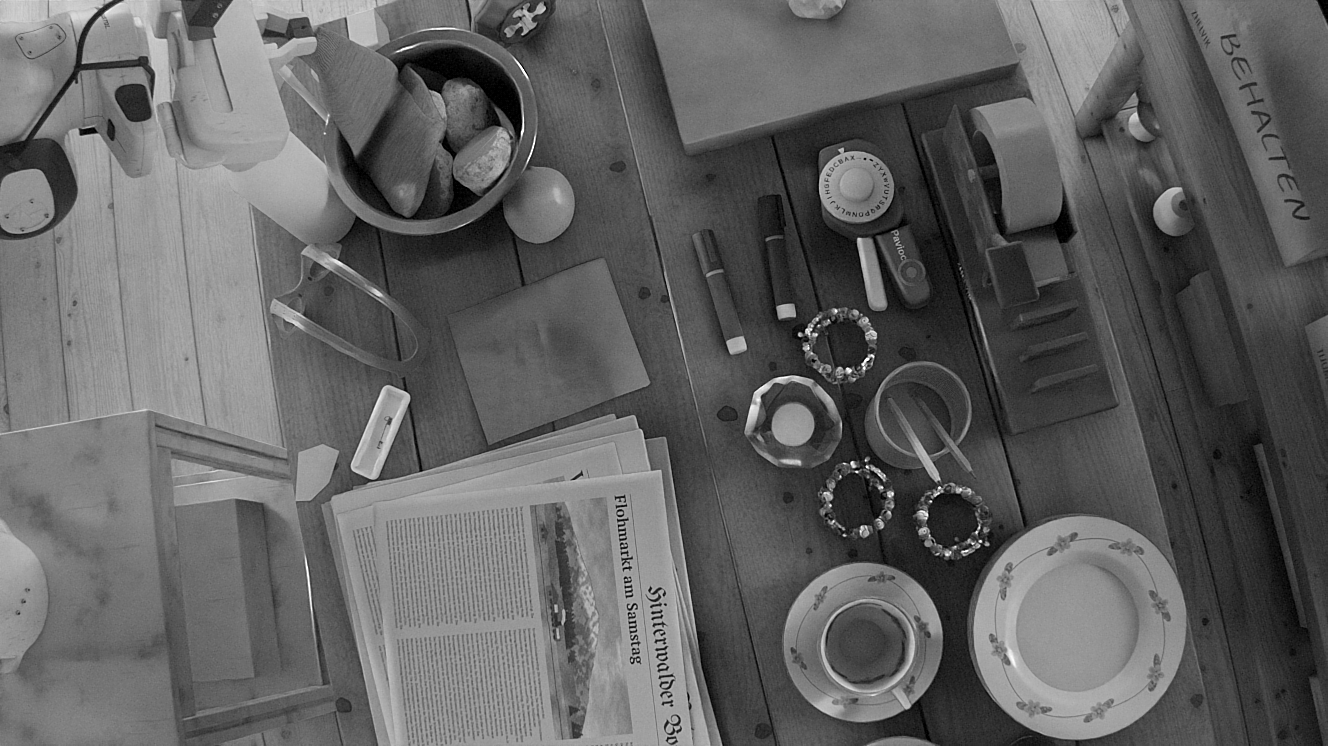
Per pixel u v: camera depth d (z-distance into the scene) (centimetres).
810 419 100.2
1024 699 92.2
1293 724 152.4
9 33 68.4
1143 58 149.9
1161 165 171.0
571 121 109.9
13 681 116.2
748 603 99.7
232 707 128.7
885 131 107.0
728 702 98.2
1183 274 167.4
